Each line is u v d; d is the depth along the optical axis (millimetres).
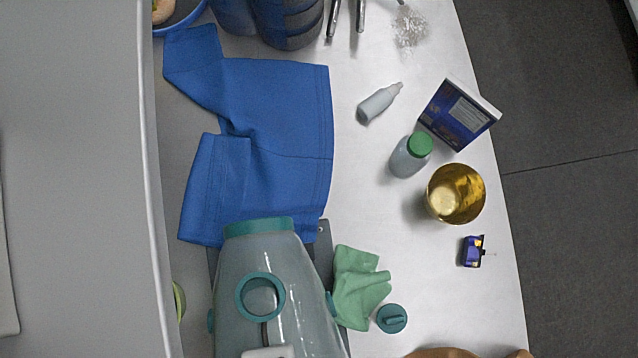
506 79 1653
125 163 202
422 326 626
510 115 1625
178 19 718
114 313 188
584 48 1685
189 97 694
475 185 599
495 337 621
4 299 179
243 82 692
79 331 186
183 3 722
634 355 1435
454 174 620
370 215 658
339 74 700
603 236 1532
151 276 192
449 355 569
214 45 698
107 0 219
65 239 195
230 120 682
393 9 723
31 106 208
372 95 668
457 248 647
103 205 198
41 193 199
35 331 186
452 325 625
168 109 690
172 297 204
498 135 1609
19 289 190
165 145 679
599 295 1488
